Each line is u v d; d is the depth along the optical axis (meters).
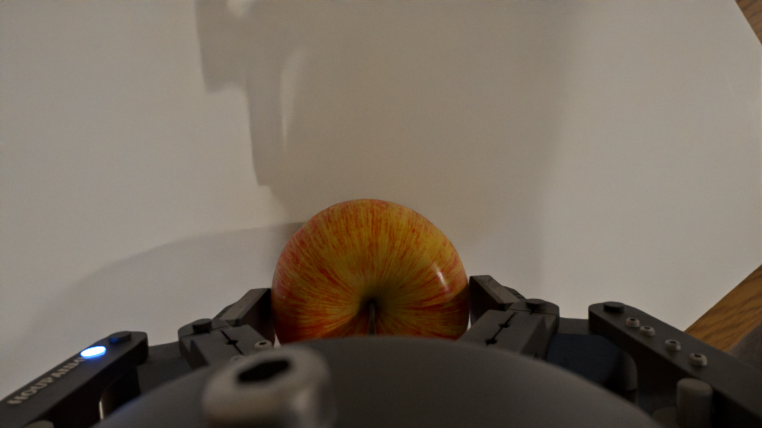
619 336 0.094
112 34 0.183
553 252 0.210
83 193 0.182
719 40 0.219
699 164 0.219
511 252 0.207
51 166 0.181
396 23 0.198
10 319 0.180
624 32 0.212
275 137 0.192
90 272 0.183
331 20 0.194
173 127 0.187
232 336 0.088
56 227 0.181
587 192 0.211
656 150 0.216
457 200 0.203
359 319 0.140
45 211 0.181
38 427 0.066
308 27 0.193
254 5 0.190
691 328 0.223
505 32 0.204
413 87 0.199
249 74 0.190
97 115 0.183
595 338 0.103
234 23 0.189
